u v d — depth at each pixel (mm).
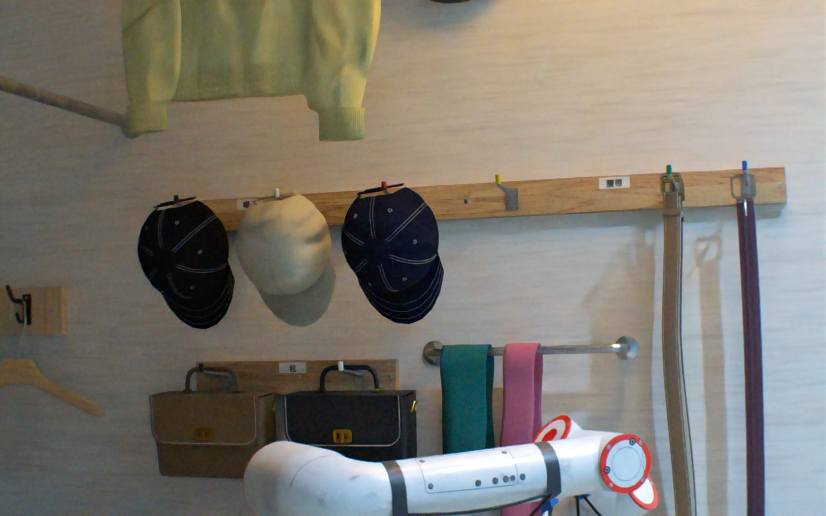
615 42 2279
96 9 2609
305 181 2441
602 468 1611
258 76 2194
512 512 2209
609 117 2274
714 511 2175
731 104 2210
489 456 1573
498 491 1559
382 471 1512
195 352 2489
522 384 2220
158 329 2516
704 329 2201
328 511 1486
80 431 2558
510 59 2335
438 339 2343
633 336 2238
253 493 1622
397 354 2365
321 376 2309
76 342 2572
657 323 2226
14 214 2638
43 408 2588
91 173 2586
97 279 2566
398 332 2367
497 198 2308
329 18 2151
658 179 2223
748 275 2120
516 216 2306
